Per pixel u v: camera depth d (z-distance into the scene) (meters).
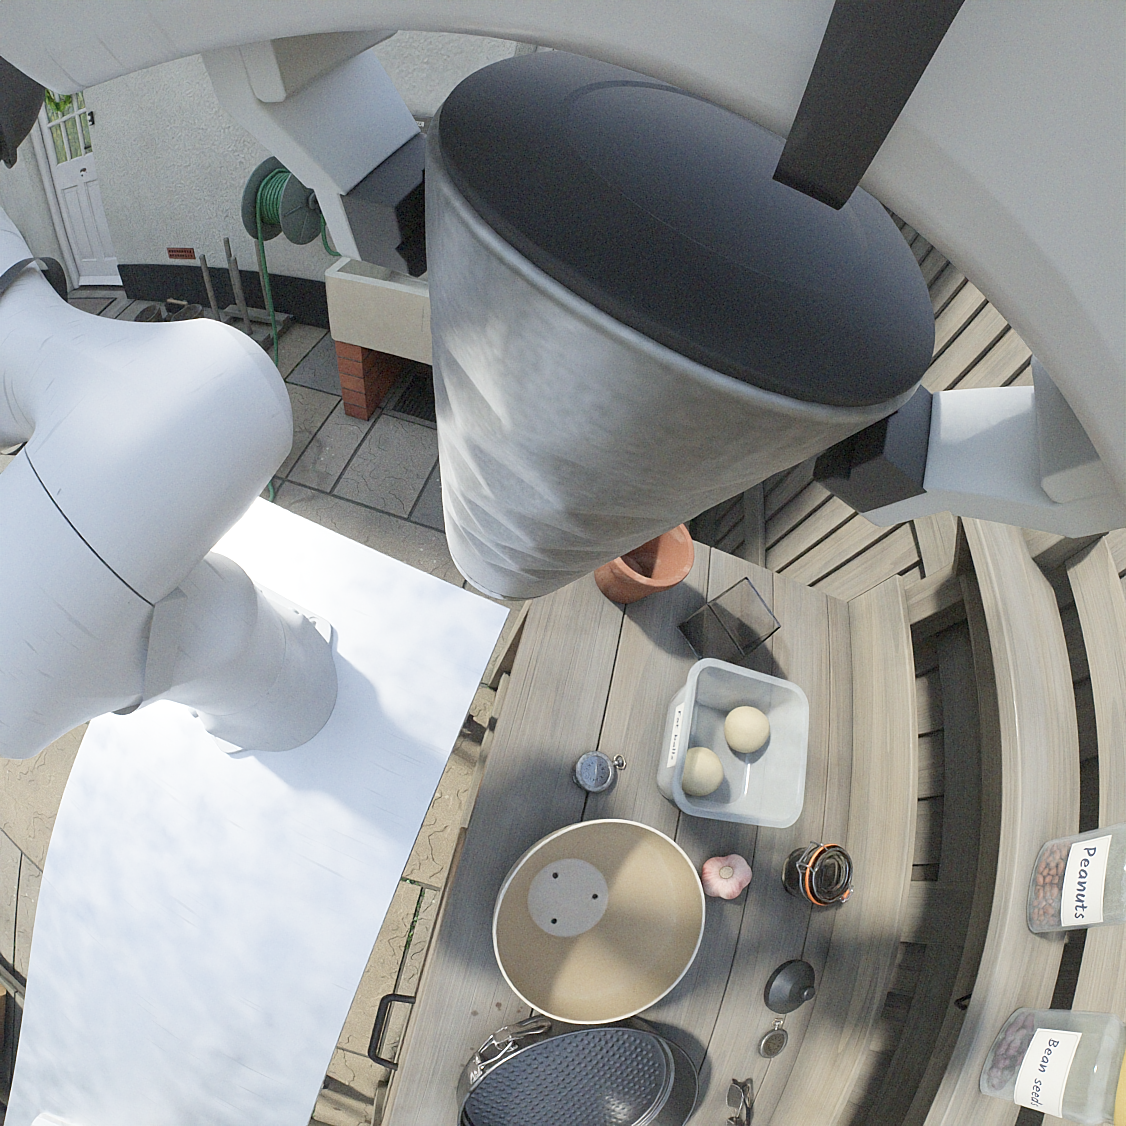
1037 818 0.206
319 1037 0.282
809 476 1.088
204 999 0.260
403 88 0.888
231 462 0.172
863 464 0.054
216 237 1.400
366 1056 0.761
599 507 0.069
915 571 0.670
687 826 0.465
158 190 1.118
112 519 0.129
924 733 0.542
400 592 0.525
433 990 0.332
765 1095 0.302
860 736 0.548
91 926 0.242
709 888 0.411
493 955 0.363
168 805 0.351
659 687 0.532
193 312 1.295
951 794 0.432
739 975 0.391
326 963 0.329
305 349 1.751
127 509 0.134
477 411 0.062
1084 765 0.261
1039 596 0.330
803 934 0.425
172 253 1.450
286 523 0.524
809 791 0.515
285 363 1.693
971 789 0.404
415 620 0.515
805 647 0.611
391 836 0.408
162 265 1.500
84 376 0.116
